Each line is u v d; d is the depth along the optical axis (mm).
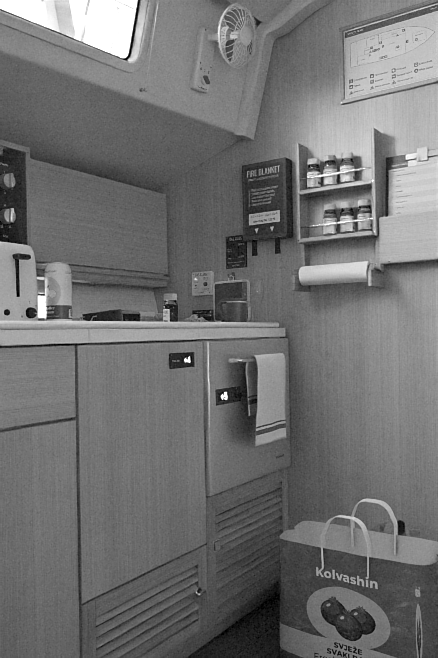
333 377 2047
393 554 1703
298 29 2114
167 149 2169
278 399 1932
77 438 1360
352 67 2003
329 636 1603
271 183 2120
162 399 1588
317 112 2076
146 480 1532
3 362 1206
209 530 1742
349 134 2013
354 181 1975
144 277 2279
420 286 1887
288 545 1671
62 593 1313
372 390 1973
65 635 1317
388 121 1941
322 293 2068
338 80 2033
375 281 1882
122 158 2144
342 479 2030
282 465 2059
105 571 1413
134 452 1499
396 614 1504
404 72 1909
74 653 1336
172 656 1693
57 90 1684
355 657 1565
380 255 1905
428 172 1864
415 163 1886
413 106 1897
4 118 1740
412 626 1484
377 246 1920
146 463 1533
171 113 1951
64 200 1990
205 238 2333
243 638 1846
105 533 1415
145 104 1863
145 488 1529
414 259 1847
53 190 1955
